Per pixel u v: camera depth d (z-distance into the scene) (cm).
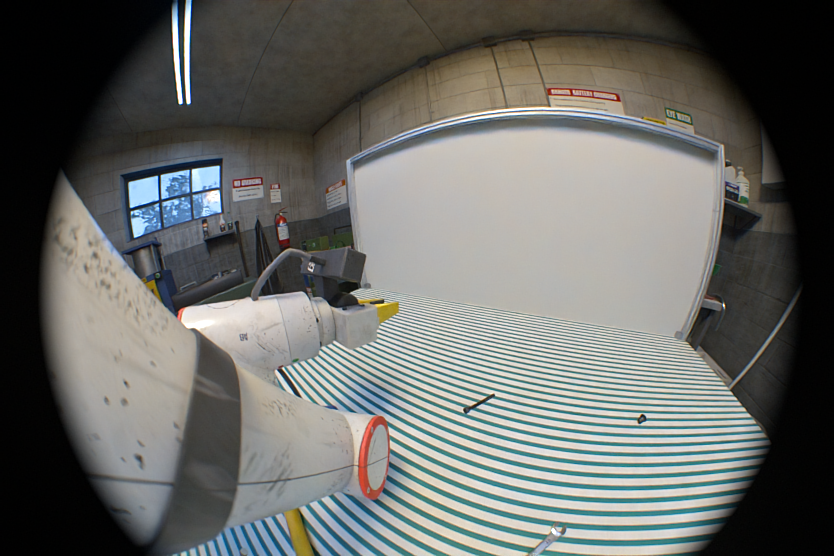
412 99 101.7
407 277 86.7
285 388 34.0
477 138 47.7
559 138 33.6
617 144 22.6
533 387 31.7
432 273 78.6
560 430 20.6
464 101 86.1
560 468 14.3
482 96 78.2
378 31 39.3
